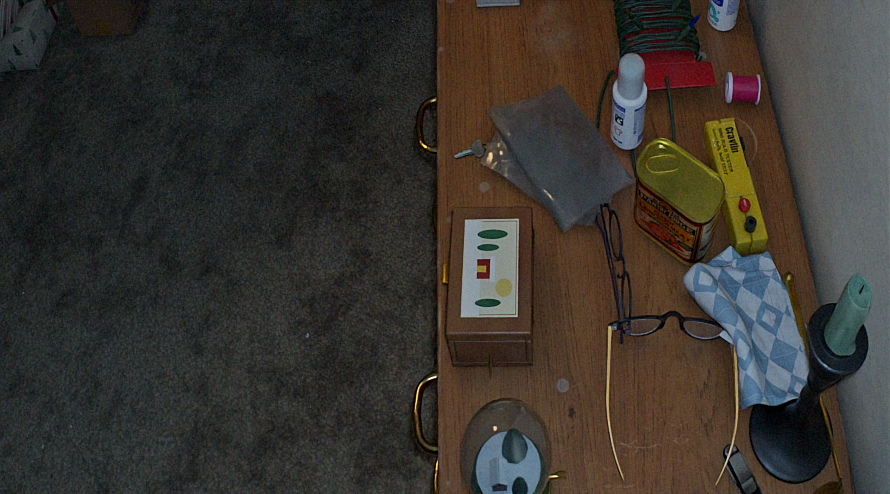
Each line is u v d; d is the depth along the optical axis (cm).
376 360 174.3
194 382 175.7
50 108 218.6
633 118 98.4
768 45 106.5
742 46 109.3
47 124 216.0
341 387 172.2
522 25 114.3
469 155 105.0
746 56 108.4
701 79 103.9
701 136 103.1
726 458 83.6
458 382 91.2
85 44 228.8
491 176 103.2
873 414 77.6
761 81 106.3
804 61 92.9
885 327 74.2
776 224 96.3
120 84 219.3
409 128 201.6
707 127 100.7
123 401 175.1
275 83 212.9
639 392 88.6
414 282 182.0
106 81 220.6
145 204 199.3
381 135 201.4
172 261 190.7
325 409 170.2
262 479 164.3
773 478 82.6
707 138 100.7
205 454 167.8
